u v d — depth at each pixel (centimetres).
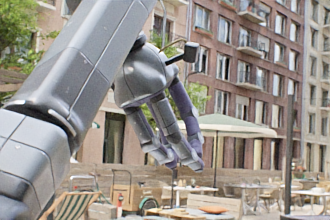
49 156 38.5
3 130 38.8
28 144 38.1
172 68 69.7
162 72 65.8
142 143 68.1
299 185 1482.8
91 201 586.1
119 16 52.4
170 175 1213.8
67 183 964.4
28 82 45.8
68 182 966.4
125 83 64.1
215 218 818.3
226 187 1410.8
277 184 1380.7
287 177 701.9
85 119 44.8
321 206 1655.4
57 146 39.6
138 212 1086.0
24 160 36.9
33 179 36.5
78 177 947.1
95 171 1021.9
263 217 1205.2
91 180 1012.9
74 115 43.8
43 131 39.4
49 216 871.8
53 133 39.6
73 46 46.4
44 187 39.3
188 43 65.1
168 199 1091.9
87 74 46.5
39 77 44.7
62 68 44.4
